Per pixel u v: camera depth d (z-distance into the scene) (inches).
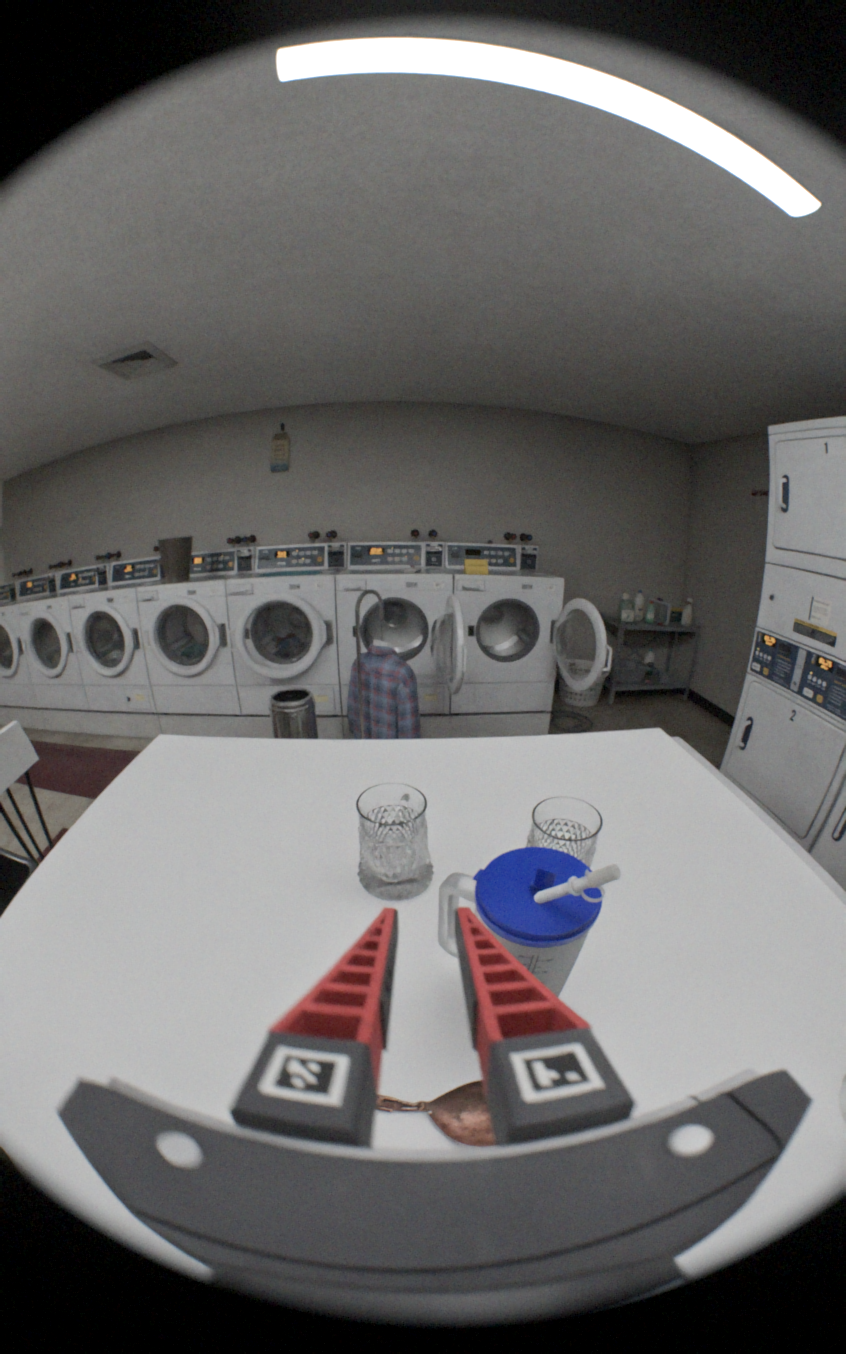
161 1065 7.82
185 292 36.33
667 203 18.85
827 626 43.37
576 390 92.40
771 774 54.46
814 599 45.59
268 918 16.84
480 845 23.23
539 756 33.40
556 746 35.02
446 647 94.66
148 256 23.84
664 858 21.13
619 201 21.22
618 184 18.20
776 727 54.23
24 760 30.14
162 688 95.10
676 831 23.37
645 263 32.72
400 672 81.16
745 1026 9.60
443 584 94.79
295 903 18.07
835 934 12.17
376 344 69.78
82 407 64.74
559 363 76.07
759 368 51.91
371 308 53.90
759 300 30.78
